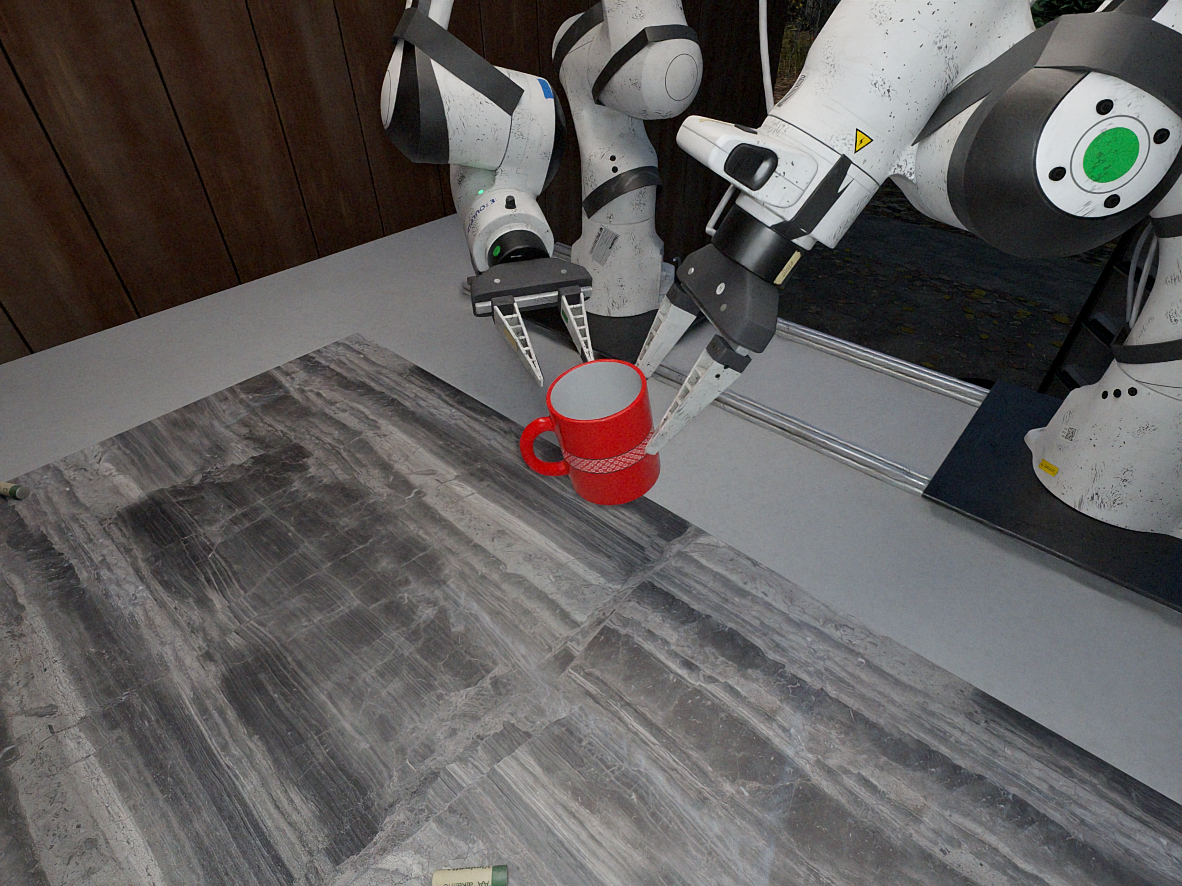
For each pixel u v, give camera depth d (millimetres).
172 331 995
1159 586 568
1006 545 641
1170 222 515
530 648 546
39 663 536
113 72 998
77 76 969
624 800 449
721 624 564
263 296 1092
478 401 837
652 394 854
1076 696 513
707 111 2268
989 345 2579
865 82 359
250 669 531
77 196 1040
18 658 540
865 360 905
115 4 967
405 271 1172
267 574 610
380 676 526
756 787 456
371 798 451
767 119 404
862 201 399
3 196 962
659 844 428
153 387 871
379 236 1476
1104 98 281
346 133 1318
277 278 1150
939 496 660
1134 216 308
